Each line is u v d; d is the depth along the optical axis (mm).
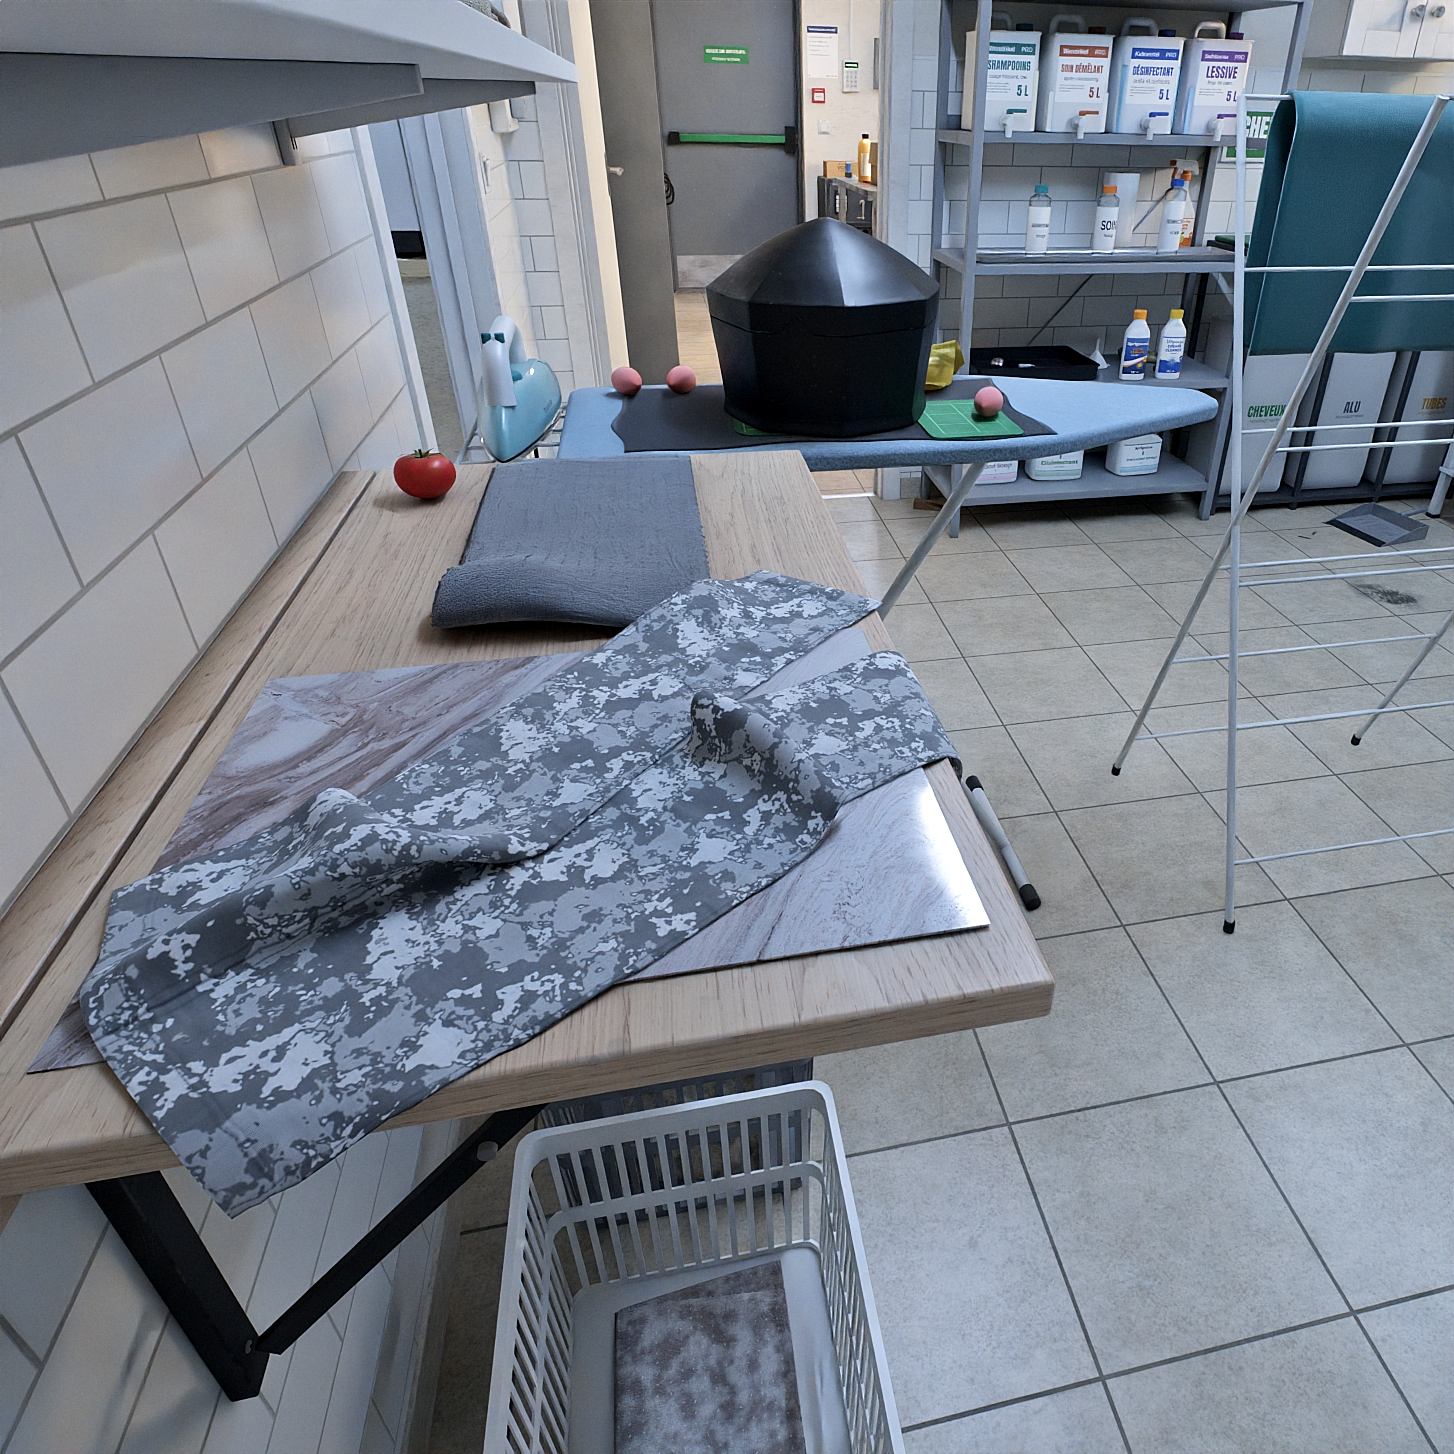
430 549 908
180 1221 602
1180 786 2102
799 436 1298
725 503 1031
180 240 766
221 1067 421
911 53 2873
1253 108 3166
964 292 2872
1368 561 3177
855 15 6517
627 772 607
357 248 1237
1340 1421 1089
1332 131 1476
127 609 642
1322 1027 1557
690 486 1013
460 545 918
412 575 858
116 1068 419
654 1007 459
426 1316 1089
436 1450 1048
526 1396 920
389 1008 449
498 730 646
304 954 475
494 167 2504
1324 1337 1163
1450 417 3582
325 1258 849
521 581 765
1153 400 1501
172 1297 605
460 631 772
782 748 590
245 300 878
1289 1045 1525
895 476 3531
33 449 562
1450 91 3291
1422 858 1915
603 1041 441
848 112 6795
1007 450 1305
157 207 734
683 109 6718
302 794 587
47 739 550
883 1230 1262
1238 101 1464
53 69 426
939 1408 1091
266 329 919
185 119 444
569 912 504
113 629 624
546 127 2764
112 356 654
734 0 6473
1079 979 1632
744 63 6663
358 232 1248
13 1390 477
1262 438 3450
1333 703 2410
